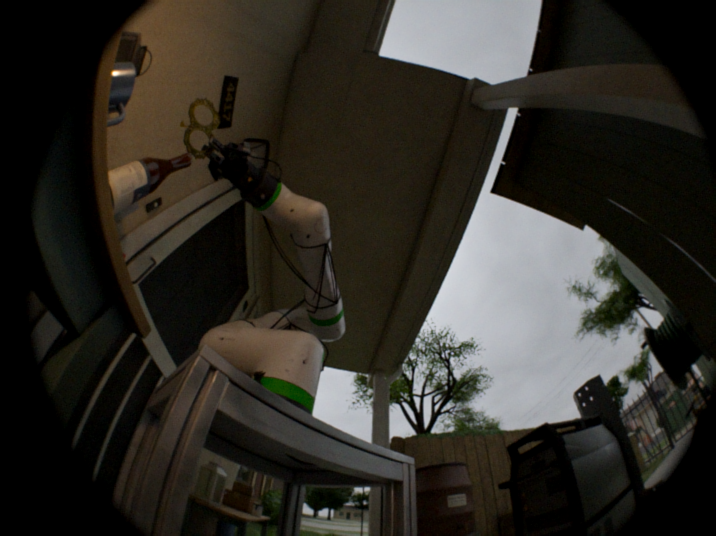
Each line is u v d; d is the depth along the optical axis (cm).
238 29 58.2
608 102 33.6
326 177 177.5
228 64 67.6
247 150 49.0
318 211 59.5
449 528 103.6
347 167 173.3
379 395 245.0
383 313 249.4
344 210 192.0
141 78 30.5
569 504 37.6
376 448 32.3
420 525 114.8
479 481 182.4
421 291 211.1
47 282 13.0
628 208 47.8
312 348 48.7
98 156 10.3
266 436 20.3
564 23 55.1
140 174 20.8
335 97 144.2
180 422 13.5
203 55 50.4
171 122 53.9
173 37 31.5
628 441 62.1
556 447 59.8
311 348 48.5
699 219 20.6
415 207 189.7
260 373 39.1
